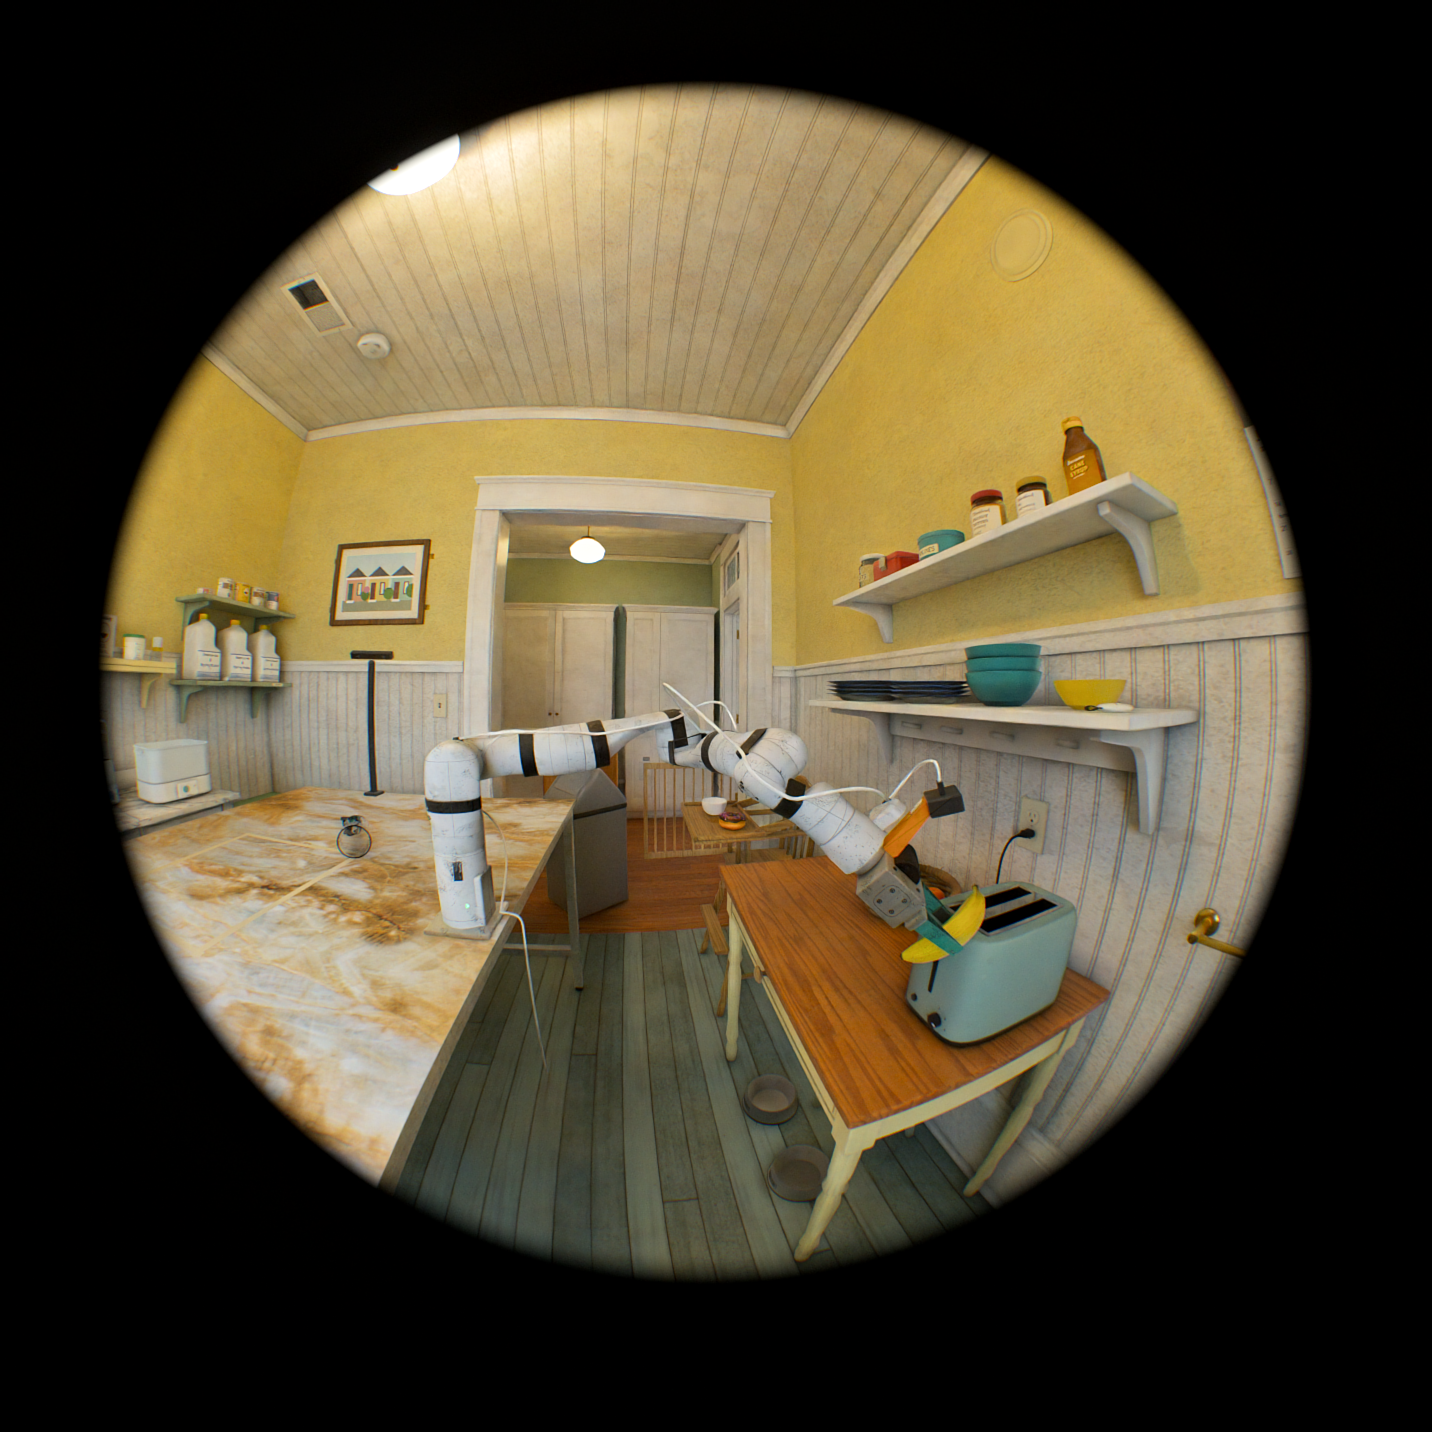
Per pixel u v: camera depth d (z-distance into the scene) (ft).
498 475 5.899
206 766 2.964
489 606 5.949
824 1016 1.786
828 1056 1.502
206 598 3.313
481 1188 1.676
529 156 1.839
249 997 0.905
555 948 4.725
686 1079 3.356
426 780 1.903
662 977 5.164
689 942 6.081
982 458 2.727
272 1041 0.760
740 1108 2.960
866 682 3.476
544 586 13.771
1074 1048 1.530
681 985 4.998
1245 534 0.937
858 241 2.962
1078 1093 1.322
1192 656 1.324
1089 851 1.874
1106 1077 1.195
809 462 6.123
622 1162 2.269
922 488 3.519
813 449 5.946
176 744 2.793
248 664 4.317
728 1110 2.938
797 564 6.749
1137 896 1.487
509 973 4.918
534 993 4.573
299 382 3.975
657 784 12.616
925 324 3.053
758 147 1.945
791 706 6.804
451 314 3.746
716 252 3.300
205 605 3.395
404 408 5.430
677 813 12.918
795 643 6.835
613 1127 2.667
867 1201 1.717
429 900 2.204
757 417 6.517
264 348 2.966
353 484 5.564
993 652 2.153
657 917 6.849
